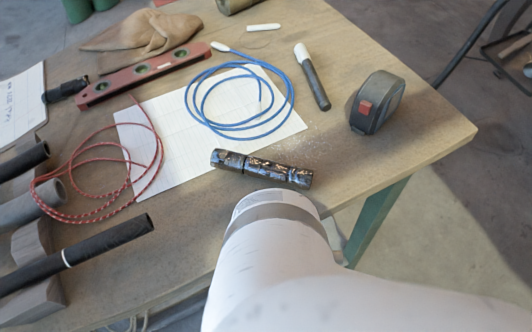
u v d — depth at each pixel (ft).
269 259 0.491
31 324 0.923
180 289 1.021
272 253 0.507
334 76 1.550
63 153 1.363
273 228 0.583
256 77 1.537
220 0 1.906
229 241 0.616
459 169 4.254
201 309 2.809
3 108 1.594
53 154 1.364
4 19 8.204
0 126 1.503
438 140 1.281
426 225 3.818
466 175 4.190
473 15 6.678
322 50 1.678
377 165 1.227
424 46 5.903
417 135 1.303
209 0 2.075
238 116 1.422
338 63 1.607
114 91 1.527
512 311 0.235
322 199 1.153
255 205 0.690
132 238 1.016
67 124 1.471
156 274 1.027
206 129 1.386
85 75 1.582
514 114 4.796
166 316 2.781
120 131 1.409
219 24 1.889
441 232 3.749
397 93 1.209
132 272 1.034
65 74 1.723
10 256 1.068
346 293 0.206
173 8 2.047
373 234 2.425
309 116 1.403
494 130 4.617
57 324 0.917
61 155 1.357
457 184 4.120
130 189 1.229
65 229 1.137
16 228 1.140
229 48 1.684
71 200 1.213
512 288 3.212
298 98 1.475
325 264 0.530
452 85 5.236
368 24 6.415
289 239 0.554
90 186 1.249
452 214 3.874
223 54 1.710
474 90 5.149
